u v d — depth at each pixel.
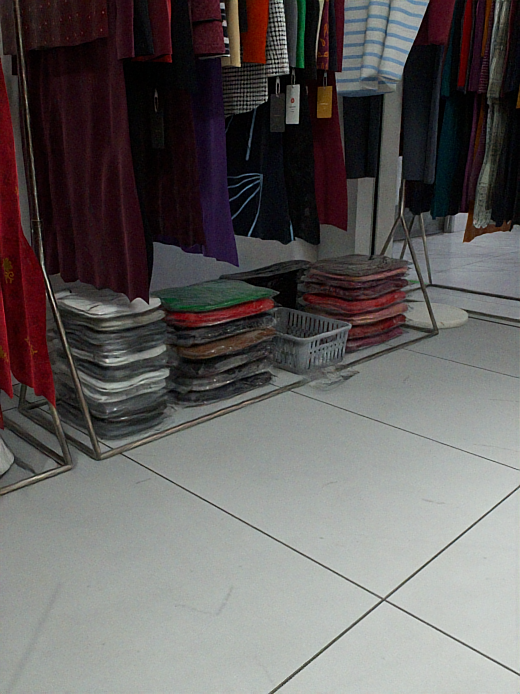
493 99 2.588
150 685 0.935
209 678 0.948
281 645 1.010
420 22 1.993
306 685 0.937
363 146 2.554
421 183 2.886
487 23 2.529
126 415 1.692
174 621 1.058
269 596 1.117
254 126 1.743
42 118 1.645
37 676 0.950
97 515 1.350
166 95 1.533
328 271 2.394
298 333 2.413
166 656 0.987
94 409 1.677
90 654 0.990
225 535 1.285
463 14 2.574
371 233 2.883
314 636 1.028
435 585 1.146
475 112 2.666
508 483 1.483
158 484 1.471
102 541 1.264
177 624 1.052
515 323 2.745
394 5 1.955
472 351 2.386
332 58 1.751
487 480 1.496
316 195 1.931
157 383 1.739
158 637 1.024
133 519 1.337
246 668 0.966
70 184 1.590
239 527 1.312
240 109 1.706
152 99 1.563
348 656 0.989
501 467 1.555
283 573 1.175
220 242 1.666
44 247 1.562
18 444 1.655
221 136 1.591
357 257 2.517
